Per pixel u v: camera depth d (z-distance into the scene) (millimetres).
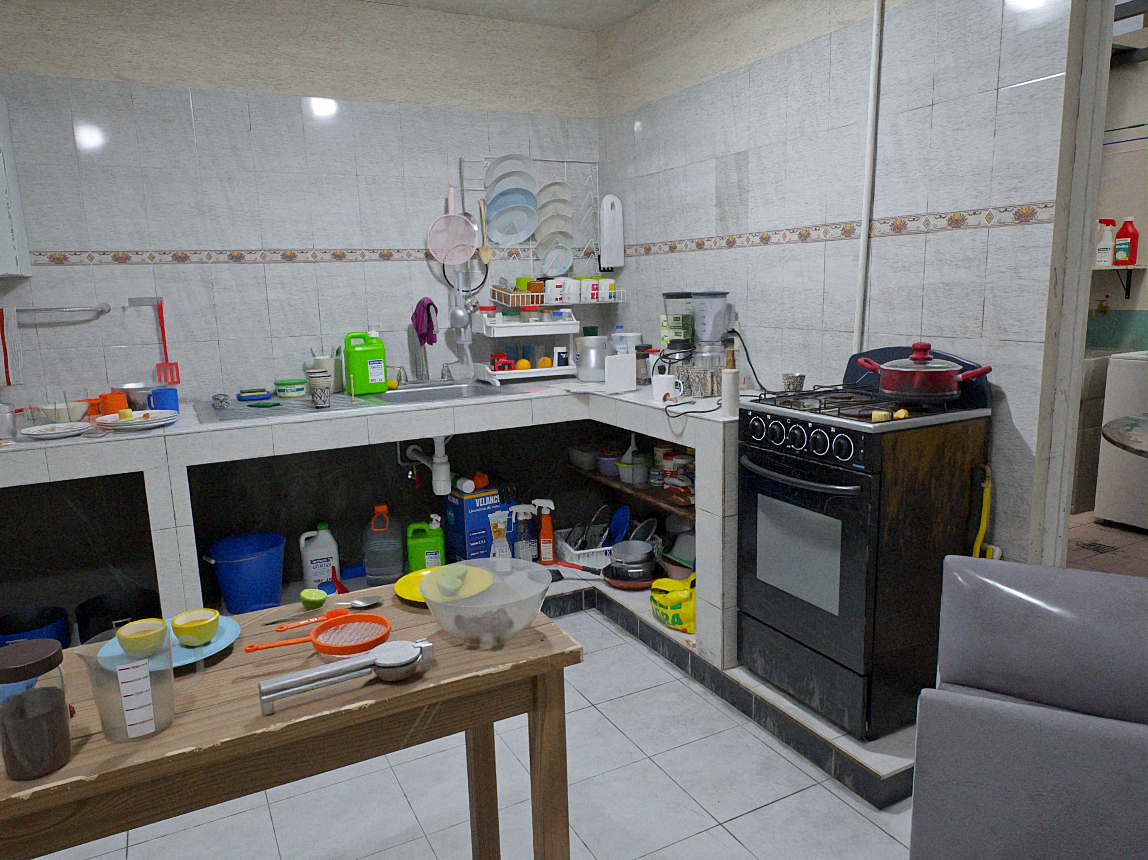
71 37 2813
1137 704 1516
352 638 1211
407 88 3372
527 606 1312
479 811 1509
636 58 3542
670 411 2661
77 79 2839
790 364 2888
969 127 2169
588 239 3874
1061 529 2135
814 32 2617
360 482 3530
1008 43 2048
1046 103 1980
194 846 1965
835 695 2177
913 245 2369
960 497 2151
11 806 851
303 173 3232
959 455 2123
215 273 3137
